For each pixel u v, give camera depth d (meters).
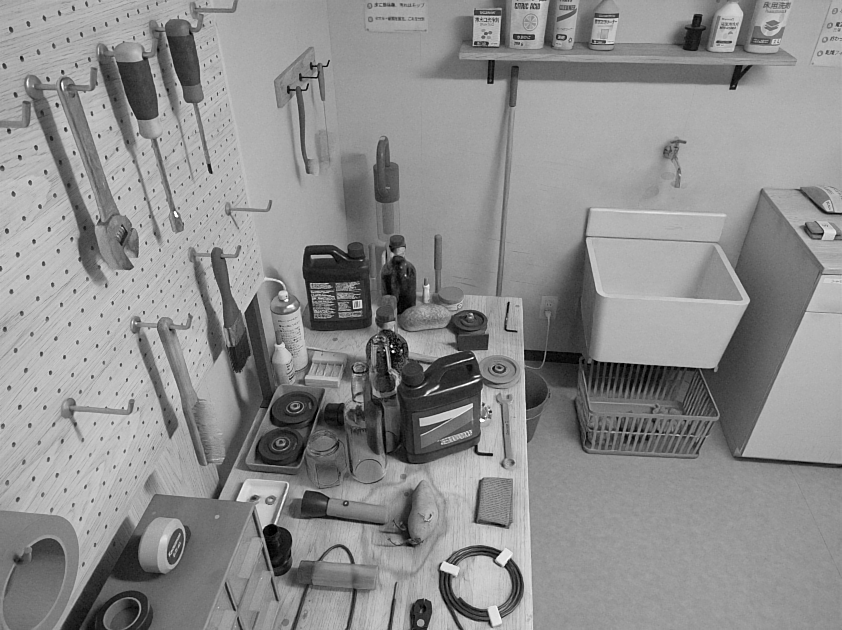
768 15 1.819
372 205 2.458
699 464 2.338
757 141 2.149
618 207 2.349
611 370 2.512
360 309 1.585
